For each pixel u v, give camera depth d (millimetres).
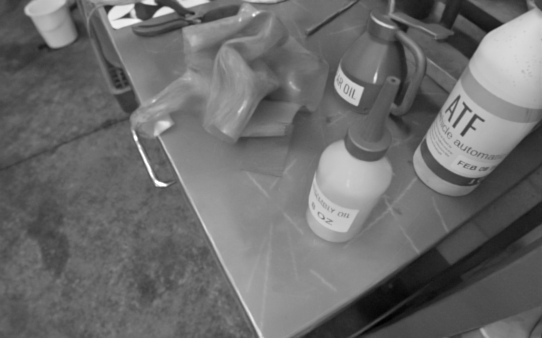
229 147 397
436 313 298
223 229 336
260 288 303
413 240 332
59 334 1070
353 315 1132
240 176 373
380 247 327
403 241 331
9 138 1570
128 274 1201
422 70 331
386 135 232
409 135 412
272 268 314
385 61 377
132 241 1276
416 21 326
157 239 1282
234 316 1126
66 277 1186
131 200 1379
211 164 382
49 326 1083
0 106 1705
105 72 1607
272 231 336
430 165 349
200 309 1137
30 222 1310
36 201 1367
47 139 1566
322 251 324
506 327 254
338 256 322
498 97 248
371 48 376
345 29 546
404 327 366
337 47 516
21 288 1153
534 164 391
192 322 1112
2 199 1369
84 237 1280
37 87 1789
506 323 256
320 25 543
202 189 363
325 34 536
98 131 1597
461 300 258
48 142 1556
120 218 1331
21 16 2267
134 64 486
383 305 1151
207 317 1123
